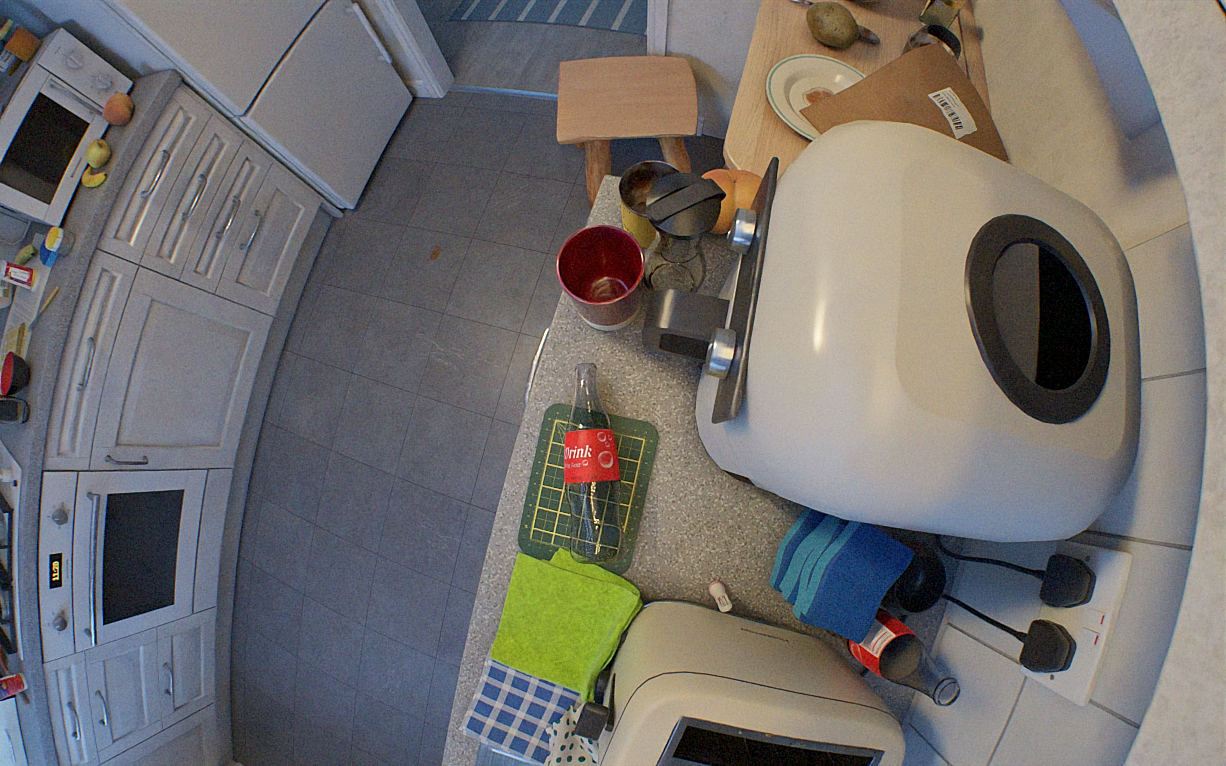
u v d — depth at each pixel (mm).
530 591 454
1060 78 384
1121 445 172
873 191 191
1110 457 171
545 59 1582
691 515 472
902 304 181
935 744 369
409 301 1447
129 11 391
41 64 329
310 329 1439
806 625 455
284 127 989
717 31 1033
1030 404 173
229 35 664
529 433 483
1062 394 173
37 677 418
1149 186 262
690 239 326
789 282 209
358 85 1204
